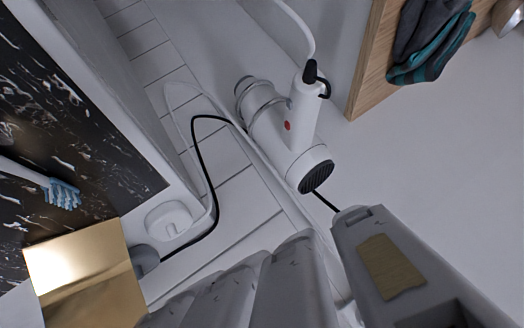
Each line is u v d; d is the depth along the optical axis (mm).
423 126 506
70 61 157
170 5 730
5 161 165
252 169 494
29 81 151
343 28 405
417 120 513
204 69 615
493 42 580
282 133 372
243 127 539
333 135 514
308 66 244
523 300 374
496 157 468
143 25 699
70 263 256
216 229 453
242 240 442
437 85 543
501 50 569
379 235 50
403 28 354
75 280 259
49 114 171
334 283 403
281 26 567
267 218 454
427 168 470
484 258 402
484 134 489
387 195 456
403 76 425
